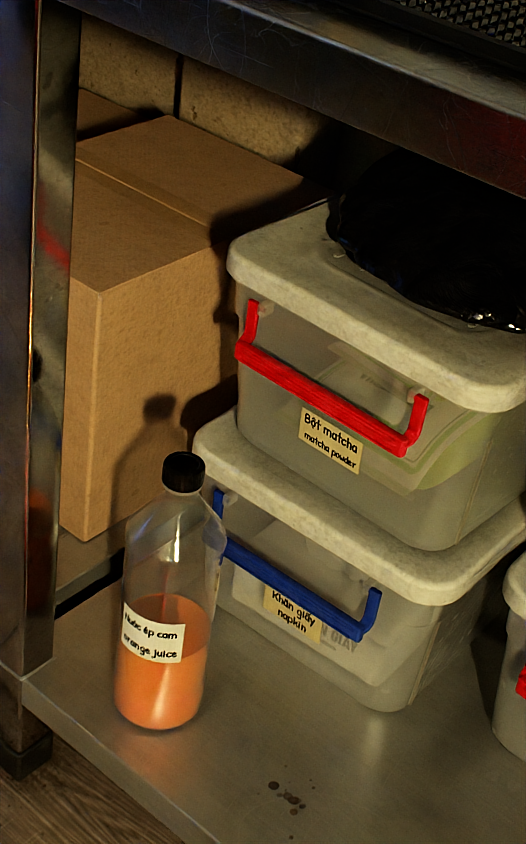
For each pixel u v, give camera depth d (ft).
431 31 2.139
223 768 3.480
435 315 3.242
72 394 3.886
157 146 4.554
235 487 3.615
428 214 3.338
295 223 3.571
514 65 2.057
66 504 4.152
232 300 4.183
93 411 3.860
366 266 3.269
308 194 4.371
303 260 3.406
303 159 5.381
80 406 3.881
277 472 3.627
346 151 5.562
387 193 3.438
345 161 5.587
